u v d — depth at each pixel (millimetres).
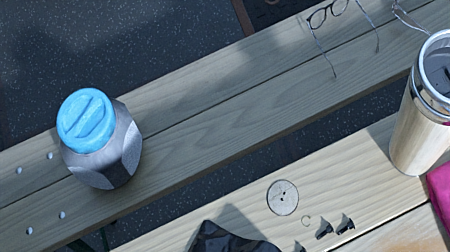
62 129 802
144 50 1641
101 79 1609
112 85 1598
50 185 954
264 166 1457
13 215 935
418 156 532
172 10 1695
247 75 1015
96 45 1661
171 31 1662
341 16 1054
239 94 1006
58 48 1667
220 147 959
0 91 1618
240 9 1673
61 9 1729
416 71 449
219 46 1626
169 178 942
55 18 1716
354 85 990
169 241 579
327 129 1488
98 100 820
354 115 1500
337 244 565
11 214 936
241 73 1018
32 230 921
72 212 929
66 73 1627
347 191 587
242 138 963
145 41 1654
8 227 927
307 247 565
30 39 1689
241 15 1663
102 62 1634
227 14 1673
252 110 984
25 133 1553
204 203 1427
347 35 1035
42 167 968
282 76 1009
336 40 1032
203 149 959
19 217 933
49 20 1714
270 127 967
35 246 909
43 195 946
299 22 1056
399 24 1037
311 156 607
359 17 1050
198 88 1011
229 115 983
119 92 1586
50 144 986
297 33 1045
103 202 932
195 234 580
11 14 1736
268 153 1472
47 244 909
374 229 582
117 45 1656
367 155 602
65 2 1739
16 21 1723
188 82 1018
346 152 605
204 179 1455
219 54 1039
